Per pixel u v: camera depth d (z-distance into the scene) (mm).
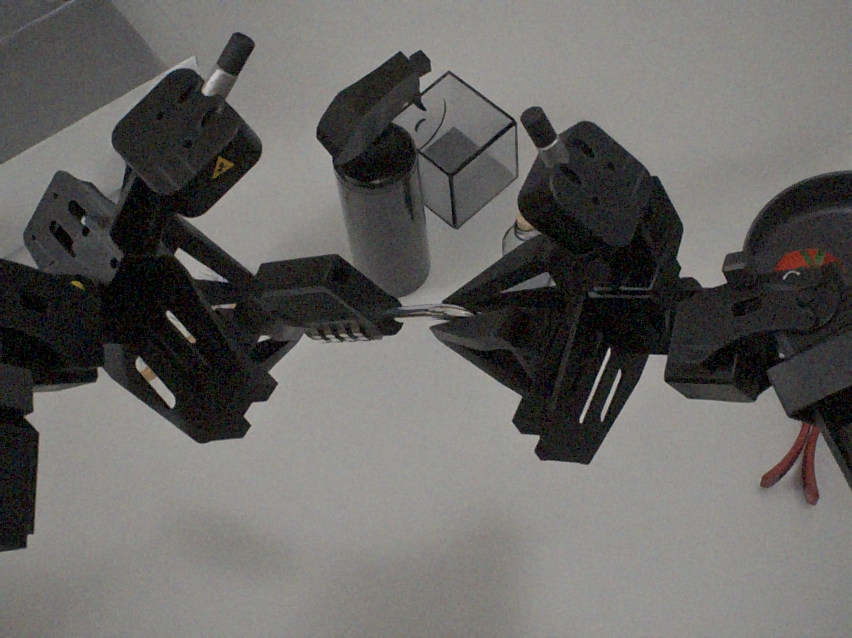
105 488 1093
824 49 1262
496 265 735
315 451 1097
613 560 1037
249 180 1231
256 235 1202
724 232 1173
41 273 570
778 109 1232
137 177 586
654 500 1058
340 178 1034
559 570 1036
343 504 1073
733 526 1044
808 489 1028
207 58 1304
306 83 1282
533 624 1017
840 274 606
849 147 1207
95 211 652
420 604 1030
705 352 623
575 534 1049
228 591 1045
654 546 1040
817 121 1223
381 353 1137
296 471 1090
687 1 1300
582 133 612
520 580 1034
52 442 1116
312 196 1218
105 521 1079
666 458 1075
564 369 644
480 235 1187
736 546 1036
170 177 578
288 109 1268
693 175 1203
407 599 1033
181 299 623
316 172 1231
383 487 1078
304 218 1208
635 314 655
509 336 682
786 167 1201
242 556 1058
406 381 1122
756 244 1157
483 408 1106
